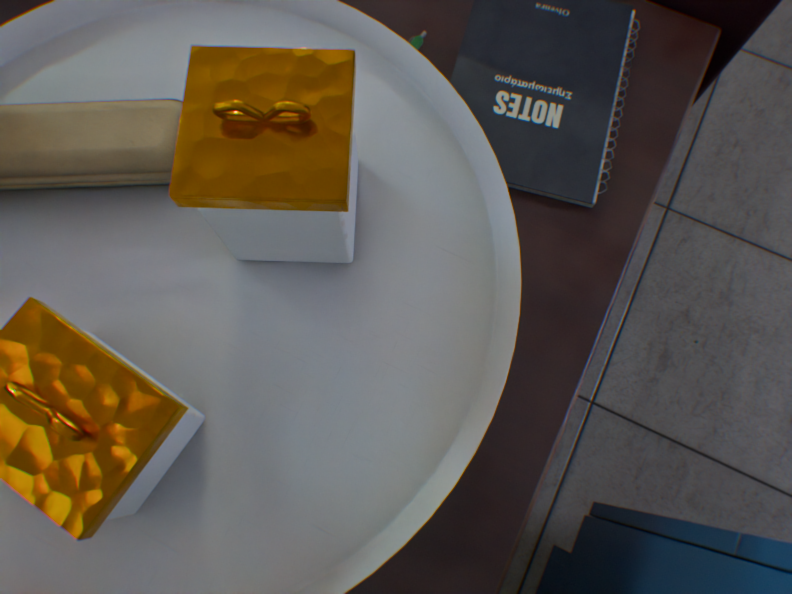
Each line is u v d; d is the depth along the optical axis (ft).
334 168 1.033
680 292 3.011
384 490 1.260
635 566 1.839
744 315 2.977
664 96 1.822
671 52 1.865
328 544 1.231
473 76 1.798
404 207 1.438
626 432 2.822
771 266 3.047
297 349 1.344
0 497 1.259
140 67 1.550
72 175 1.350
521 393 1.575
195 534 1.237
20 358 1.099
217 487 1.263
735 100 3.315
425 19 1.903
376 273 1.393
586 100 1.774
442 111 1.502
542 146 1.732
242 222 1.165
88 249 1.412
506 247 1.376
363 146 1.484
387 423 1.298
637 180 1.744
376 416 1.302
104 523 1.244
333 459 1.277
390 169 1.466
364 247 1.410
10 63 1.555
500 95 1.780
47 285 1.388
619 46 1.826
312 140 1.048
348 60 1.093
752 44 3.416
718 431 2.822
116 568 1.220
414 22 1.900
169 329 1.358
